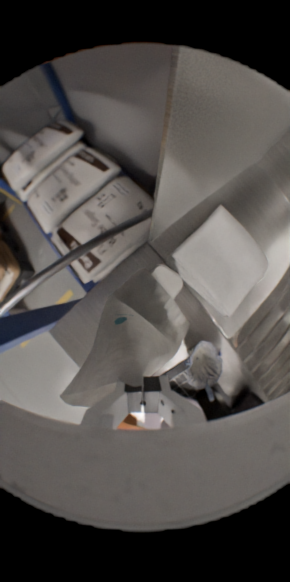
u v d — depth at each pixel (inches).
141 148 27.84
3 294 38.56
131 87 11.90
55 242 31.82
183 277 11.80
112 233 13.32
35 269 47.24
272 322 20.45
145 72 7.57
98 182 30.94
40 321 16.66
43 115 35.13
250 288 11.44
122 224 13.95
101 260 31.40
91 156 30.26
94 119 26.91
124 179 31.13
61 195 30.21
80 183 30.20
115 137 30.06
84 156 30.33
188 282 11.79
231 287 11.30
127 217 30.45
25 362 48.03
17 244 47.18
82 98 19.27
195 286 11.79
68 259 11.19
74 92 17.24
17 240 47.15
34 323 15.45
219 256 11.27
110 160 31.82
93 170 30.06
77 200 31.40
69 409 48.20
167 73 6.72
